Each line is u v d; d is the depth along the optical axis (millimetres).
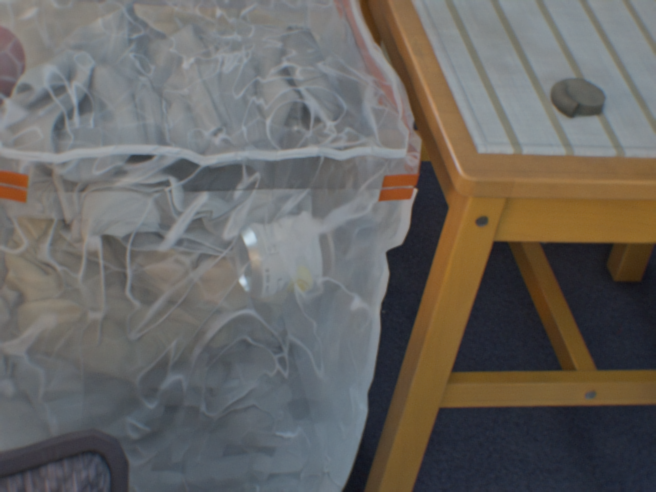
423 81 1453
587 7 1596
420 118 1518
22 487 572
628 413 1845
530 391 1559
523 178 1368
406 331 1883
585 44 1542
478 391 1545
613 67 1520
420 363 1493
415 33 1510
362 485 1690
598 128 1438
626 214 1428
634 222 1436
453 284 1435
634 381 1582
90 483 571
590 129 1434
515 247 1735
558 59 1513
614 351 1921
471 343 1887
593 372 1581
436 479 1715
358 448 1729
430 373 1504
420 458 1581
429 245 2010
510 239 1421
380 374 1821
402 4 1545
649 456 1798
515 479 1736
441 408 1797
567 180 1378
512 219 1406
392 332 1877
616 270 2015
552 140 1411
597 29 1567
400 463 1580
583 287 2001
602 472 1767
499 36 1525
